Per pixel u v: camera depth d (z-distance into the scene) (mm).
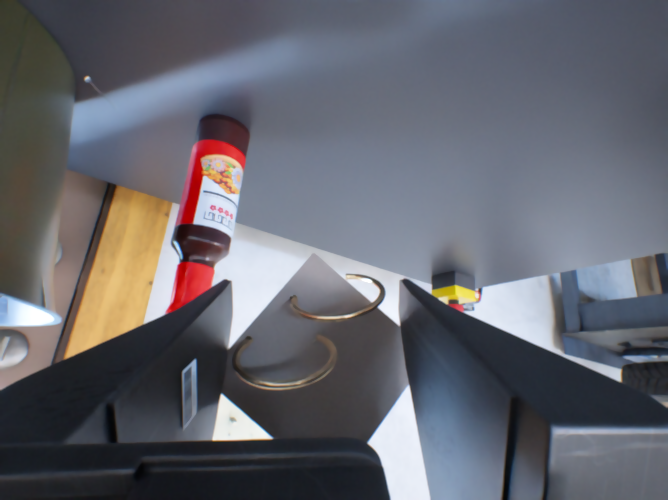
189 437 92
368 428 125
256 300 885
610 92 377
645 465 57
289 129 465
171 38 359
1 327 633
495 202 585
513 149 467
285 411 122
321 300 131
